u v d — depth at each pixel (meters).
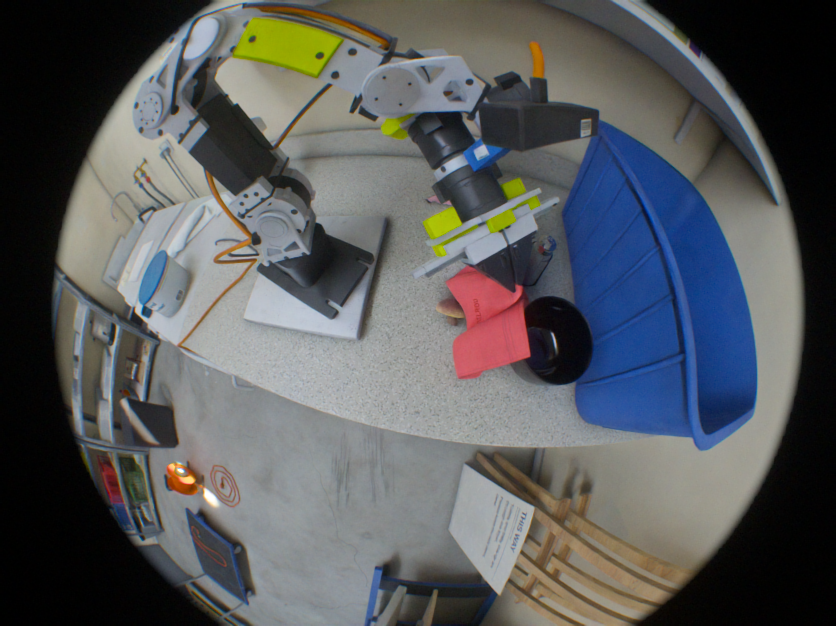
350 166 0.516
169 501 0.592
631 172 0.189
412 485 0.989
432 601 0.469
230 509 0.780
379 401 0.321
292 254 0.292
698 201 0.249
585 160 0.318
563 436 0.298
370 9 0.161
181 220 0.564
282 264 0.298
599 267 0.297
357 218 0.423
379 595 0.643
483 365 0.282
